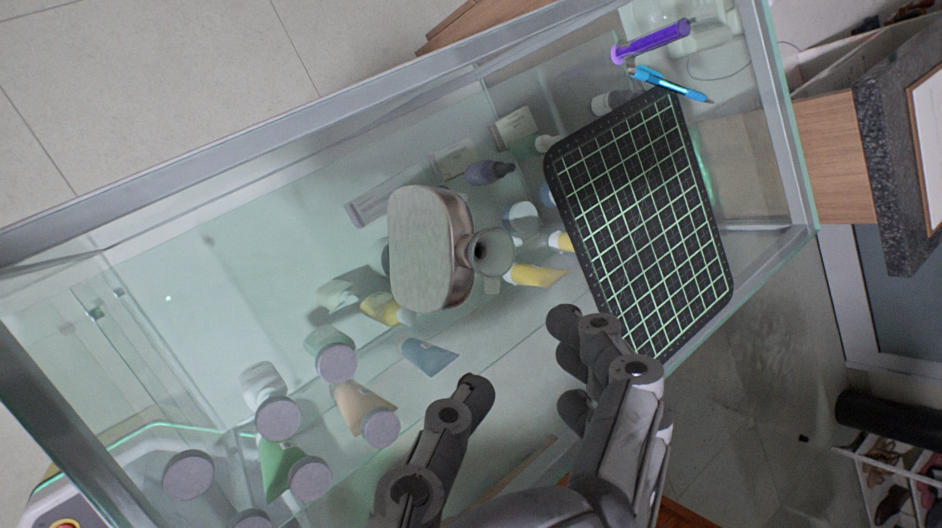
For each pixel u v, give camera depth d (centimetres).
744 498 243.9
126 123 114.5
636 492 12.5
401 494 15.8
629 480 12.4
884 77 65.7
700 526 126.3
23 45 105.1
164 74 117.5
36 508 90.4
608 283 55.9
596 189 54.2
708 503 230.0
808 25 112.8
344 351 40.4
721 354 228.2
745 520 245.4
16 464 108.5
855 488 300.1
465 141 94.0
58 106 108.4
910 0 136.0
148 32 115.6
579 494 11.6
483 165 69.0
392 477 16.4
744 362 237.2
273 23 128.4
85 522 93.8
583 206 53.4
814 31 114.1
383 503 15.6
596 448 12.9
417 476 16.5
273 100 129.4
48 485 96.1
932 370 249.6
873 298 255.8
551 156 50.9
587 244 54.0
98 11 110.9
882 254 241.7
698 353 220.1
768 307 244.3
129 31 113.8
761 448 248.5
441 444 18.0
